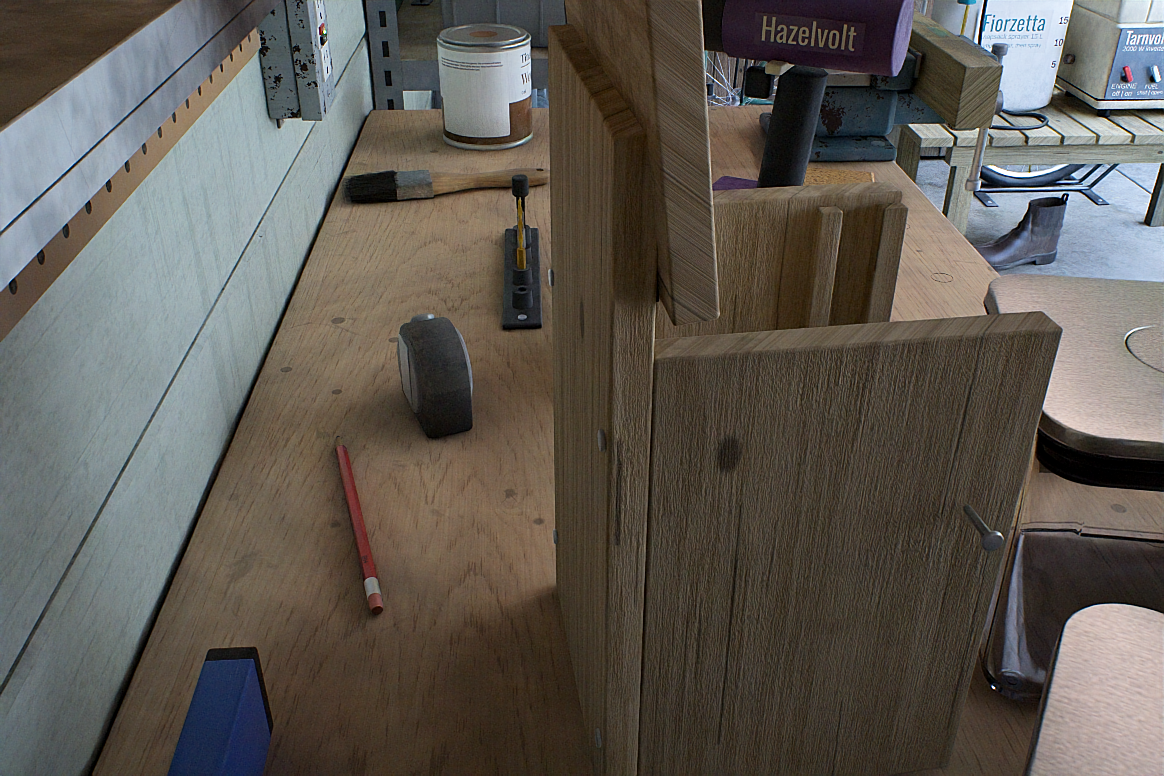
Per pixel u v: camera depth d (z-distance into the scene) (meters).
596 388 0.376
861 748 0.463
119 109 0.221
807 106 0.843
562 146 0.415
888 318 0.504
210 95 0.611
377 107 1.426
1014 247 3.085
